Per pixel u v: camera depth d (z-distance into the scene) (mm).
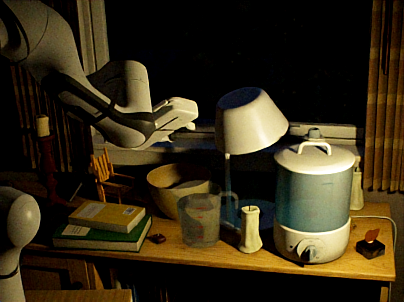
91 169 1999
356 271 1470
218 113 1575
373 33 1519
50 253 1681
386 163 1655
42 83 1052
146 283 1816
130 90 1176
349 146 1800
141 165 1935
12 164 2067
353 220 1663
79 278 1692
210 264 1555
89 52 1892
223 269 2013
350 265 1496
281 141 1862
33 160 1924
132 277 1705
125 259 1741
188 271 2050
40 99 1828
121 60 1202
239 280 2016
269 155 1796
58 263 1689
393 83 1565
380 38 1541
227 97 1610
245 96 1579
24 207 1060
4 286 1142
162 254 1591
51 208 1852
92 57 1896
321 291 1688
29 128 1883
